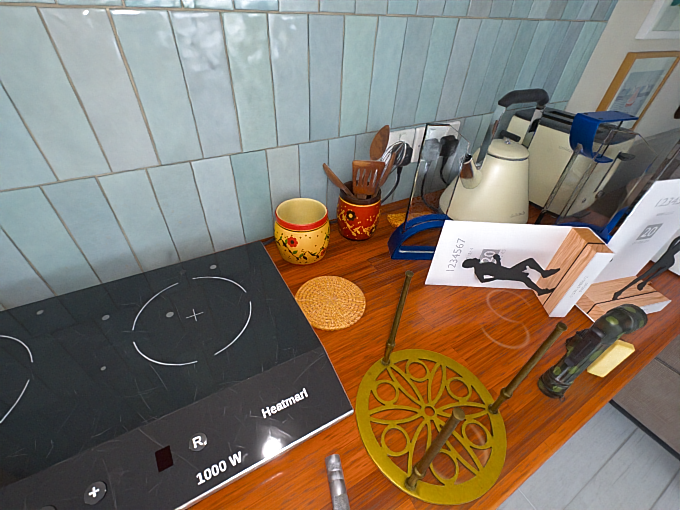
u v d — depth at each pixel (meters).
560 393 0.439
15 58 0.365
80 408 0.348
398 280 0.623
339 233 0.736
